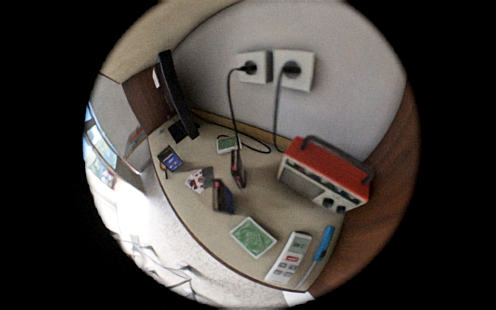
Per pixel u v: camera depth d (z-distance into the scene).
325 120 0.211
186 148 0.383
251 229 0.167
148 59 0.202
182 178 0.279
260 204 0.223
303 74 0.146
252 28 0.141
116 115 0.450
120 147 0.608
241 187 0.254
